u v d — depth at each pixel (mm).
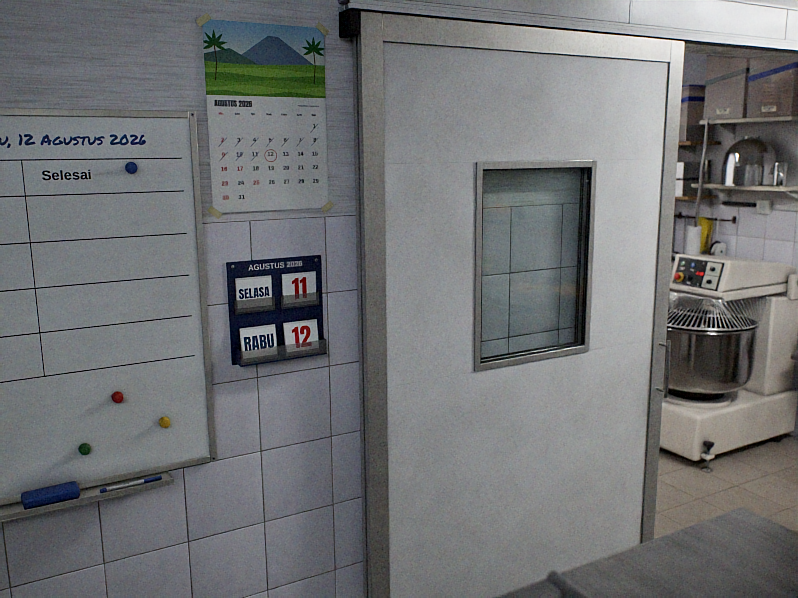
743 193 4829
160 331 1741
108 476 1736
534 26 2092
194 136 1703
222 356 1840
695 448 4166
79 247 1624
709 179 4764
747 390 4565
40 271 1594
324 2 1824
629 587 781
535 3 2046
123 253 1672
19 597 1697
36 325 1608
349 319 1998
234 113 1755
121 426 1732
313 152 1868
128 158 1644
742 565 821
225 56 1723
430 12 1889
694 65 5054
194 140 1705
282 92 1804
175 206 1711
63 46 1562
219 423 1865
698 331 4386
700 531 895
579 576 802
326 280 1948
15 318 1585
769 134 4630
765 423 4446
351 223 1954
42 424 1647
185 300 1758
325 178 1896
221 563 1931
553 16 2080
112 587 1799
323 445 2023
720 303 4137
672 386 4248
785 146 4547
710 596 765
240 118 1764
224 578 1942
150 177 1673
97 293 1658
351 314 1999
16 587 1690
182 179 1709
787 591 772
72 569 1745
